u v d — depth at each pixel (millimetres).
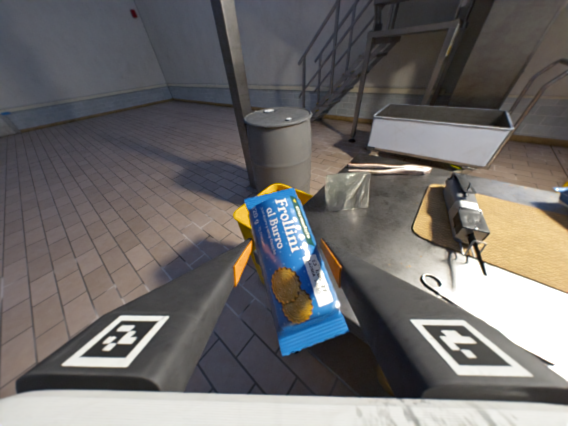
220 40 1167
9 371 867
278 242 152
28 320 1044
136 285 1161
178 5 4437
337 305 141
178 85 6213
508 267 299
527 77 1989
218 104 5474
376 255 339
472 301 268
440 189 466
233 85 1302
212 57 4645
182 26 4719
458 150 1561
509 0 1395
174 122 4327
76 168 2670
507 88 1615
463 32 2030
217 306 84
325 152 2444
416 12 2226
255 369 806
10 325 1030
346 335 675
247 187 1912
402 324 62
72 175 2496
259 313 980
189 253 1324
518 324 243
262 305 1010
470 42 2098
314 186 1854
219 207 1709
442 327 59
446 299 273
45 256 1407
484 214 391
